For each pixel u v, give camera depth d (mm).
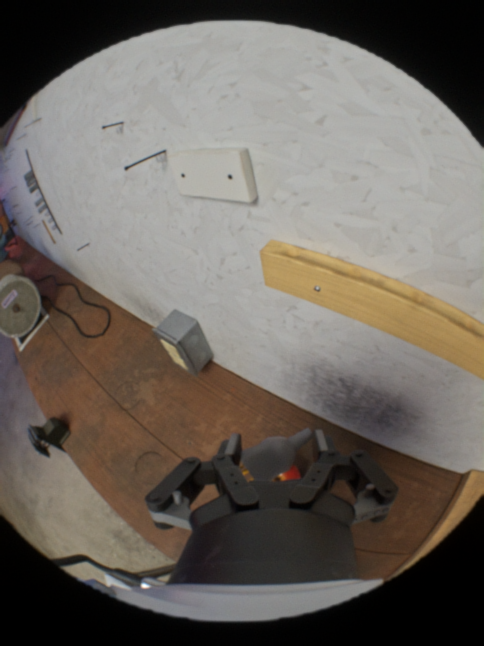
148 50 97
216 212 237
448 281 137
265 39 70
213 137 171
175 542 324
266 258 215
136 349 611
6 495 1107
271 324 322
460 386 181
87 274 730
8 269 767
